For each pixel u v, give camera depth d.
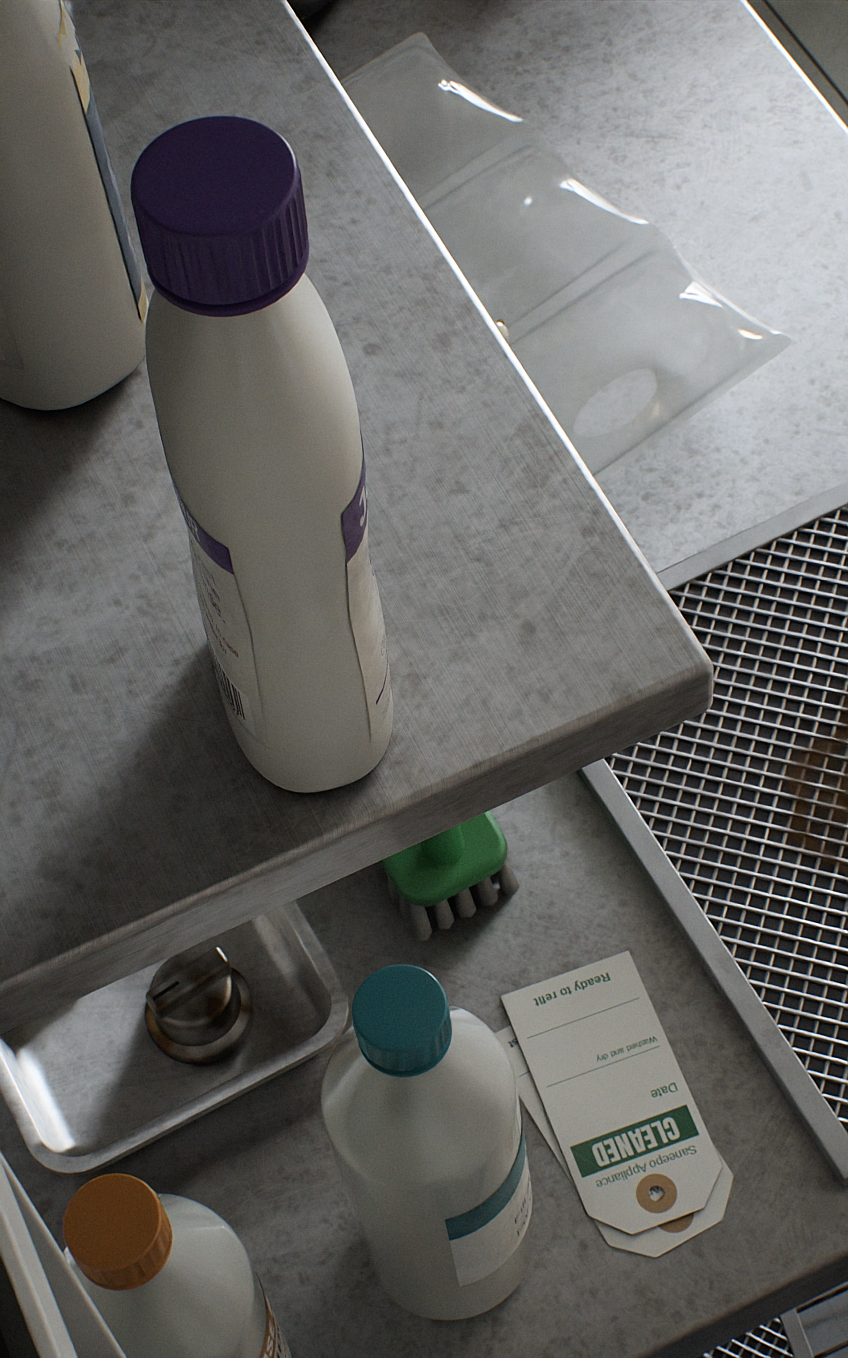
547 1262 1.014
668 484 1.218
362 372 0.678
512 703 0.618
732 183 1.320
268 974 1.090
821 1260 1.006
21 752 0.622
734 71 1.364
